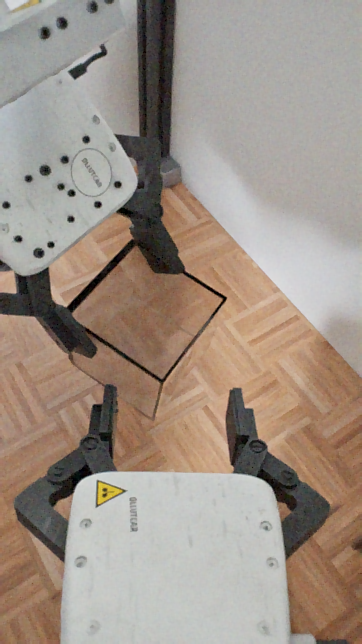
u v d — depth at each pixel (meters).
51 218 0.296
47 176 0.290
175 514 0.242
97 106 0.829
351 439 0.697
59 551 0.246
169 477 0.262
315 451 0.686
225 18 0.652
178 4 0.722
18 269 0.294
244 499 0.253
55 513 0.258
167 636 0.198
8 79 0.209
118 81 0.816
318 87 0.574
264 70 0.635
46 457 0.663
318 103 0.584
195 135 0.840
